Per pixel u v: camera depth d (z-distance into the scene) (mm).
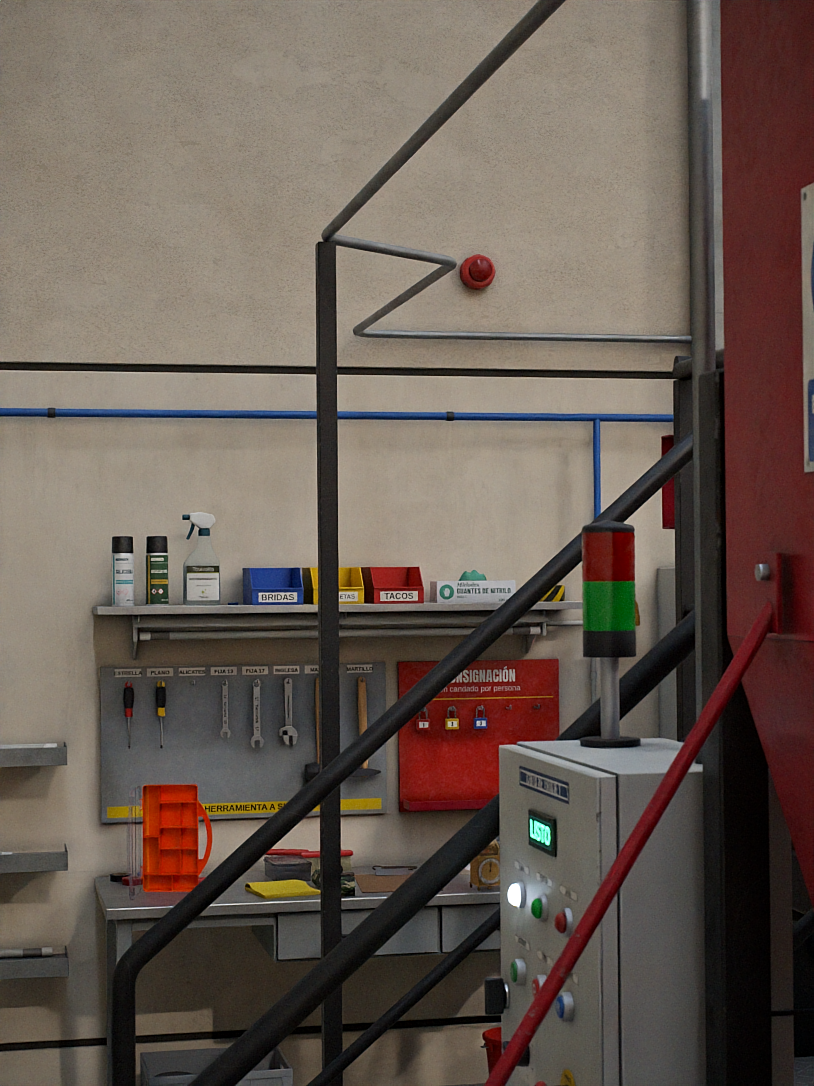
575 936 1638
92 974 5794
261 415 5868
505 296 6098
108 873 5809
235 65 5933
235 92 5932
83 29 5840
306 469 5956
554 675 6090
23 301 5788
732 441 1802
